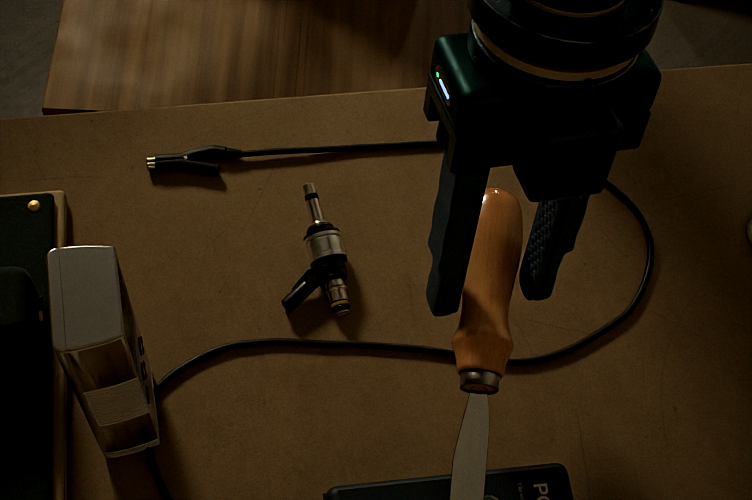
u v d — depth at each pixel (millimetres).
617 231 647
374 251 634
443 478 544
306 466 574
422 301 621
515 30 403
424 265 631
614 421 592
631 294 628
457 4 814
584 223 648
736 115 689
